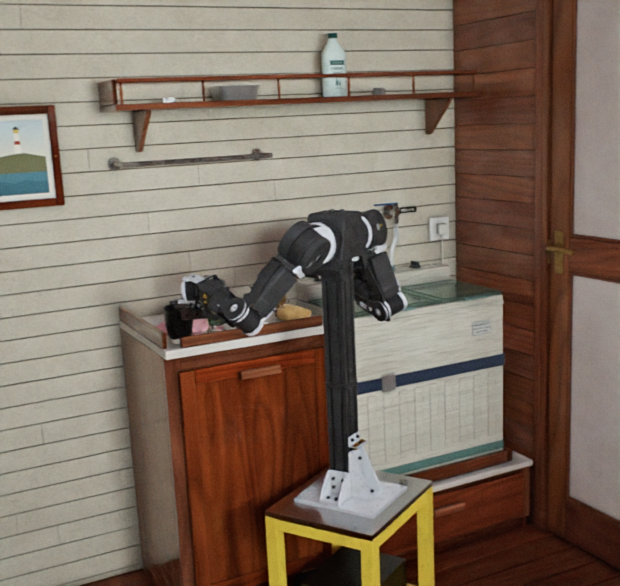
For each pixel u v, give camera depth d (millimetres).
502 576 2816
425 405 2875
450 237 3331
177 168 2803
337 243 2131
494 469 2995
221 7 2783
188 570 2540
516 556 2937
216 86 2689
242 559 2598
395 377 2790
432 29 3146
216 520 2537
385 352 2769
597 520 2861
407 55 3115
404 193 3205
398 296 2381
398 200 3199
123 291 2789
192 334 2524
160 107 2547
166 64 2731
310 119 2985
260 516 2601
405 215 3223
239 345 2470
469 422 2971
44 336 2700
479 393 2967
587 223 2734
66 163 2644
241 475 2549
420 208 3247
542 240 2896
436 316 2836
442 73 2965
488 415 3002
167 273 2846
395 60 3097
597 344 2766
